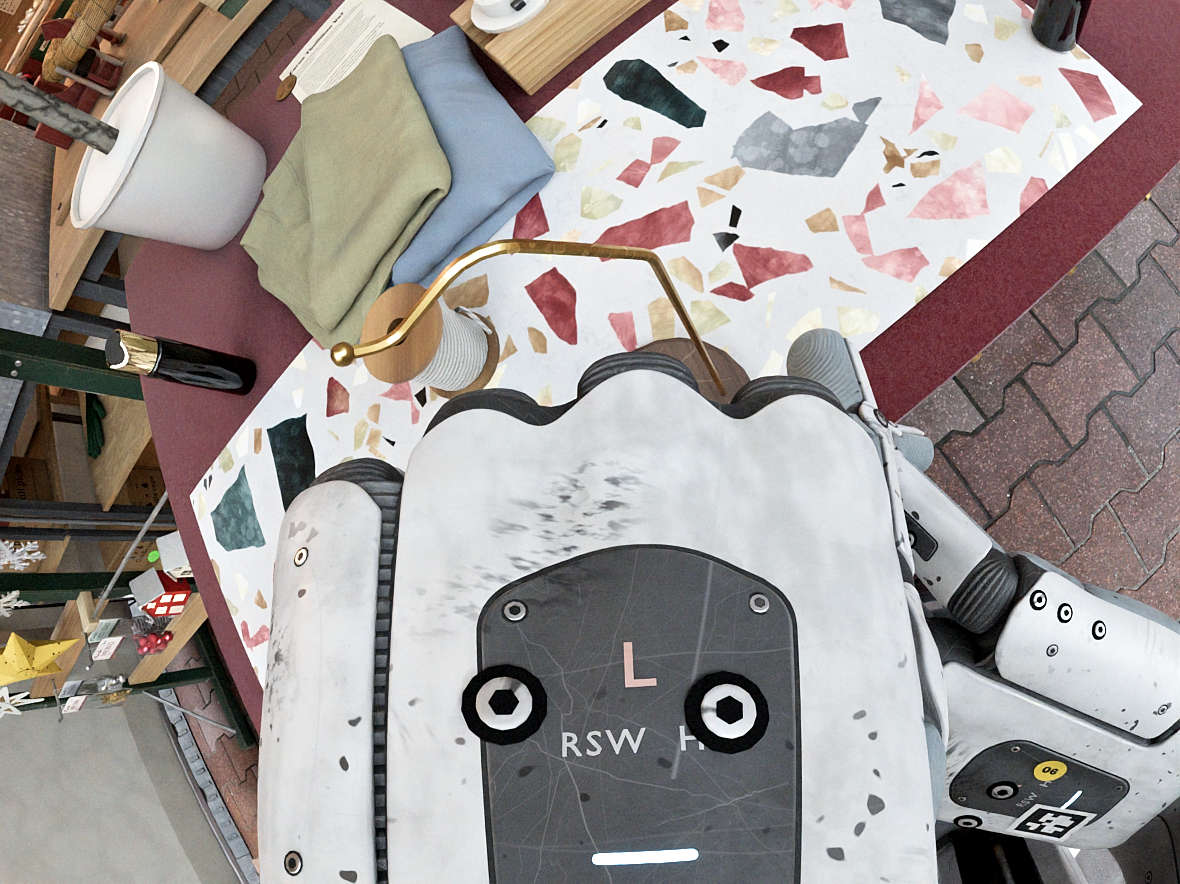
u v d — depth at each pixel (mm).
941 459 963
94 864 1020
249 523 449
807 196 305
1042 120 253
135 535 1399
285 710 53
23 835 893
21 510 1047
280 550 68
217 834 1411
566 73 374
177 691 1737
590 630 55
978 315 267
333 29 490
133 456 1213
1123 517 815
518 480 68
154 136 366
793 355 126
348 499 68
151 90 369
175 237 458
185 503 493
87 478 1805
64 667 1022
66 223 762
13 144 820
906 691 51
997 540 910
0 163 768
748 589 58
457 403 78
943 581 99
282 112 501
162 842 1249
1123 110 231
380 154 371
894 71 289
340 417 416
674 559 59
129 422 1234
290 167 438
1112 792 86
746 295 314
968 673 94
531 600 58
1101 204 240
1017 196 259
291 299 427
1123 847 90
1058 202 251
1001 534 908
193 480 490
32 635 1250
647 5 355
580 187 358
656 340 321
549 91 377
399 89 371
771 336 307
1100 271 857
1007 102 262
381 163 369
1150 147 226
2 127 800
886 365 284
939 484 960
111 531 1332
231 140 448
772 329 307
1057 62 248
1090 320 863
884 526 65
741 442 72
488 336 367
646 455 68
